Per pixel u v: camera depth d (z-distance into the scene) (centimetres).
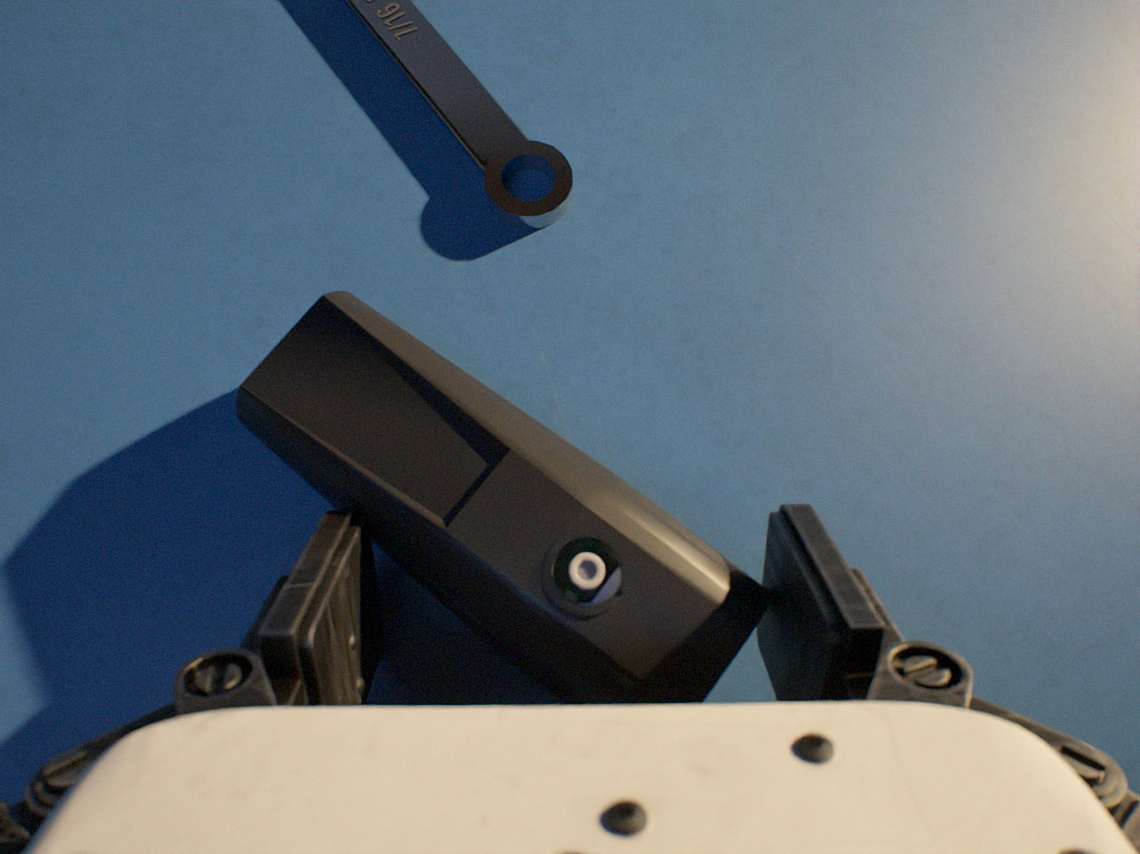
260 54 19.4
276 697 10.7
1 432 16.8
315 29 19.7
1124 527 16.8
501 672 15.8
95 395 17.1
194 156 18.6
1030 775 6.6
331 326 15.0
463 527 13.4
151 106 19.0
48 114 18.9
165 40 19.5
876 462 17.1
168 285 17.8
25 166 18.5
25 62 19.4
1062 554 16.6
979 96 19.6
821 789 6.6
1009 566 16.6
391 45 18.9
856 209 18.6
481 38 19.7
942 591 16.4
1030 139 19.3
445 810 6.4
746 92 19.4
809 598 11.8
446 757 7.0
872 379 17.6
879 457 17.1
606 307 17.8
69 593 16.0
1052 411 17.5
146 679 15.6
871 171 18.9
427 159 18.7
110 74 19.3
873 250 18.4
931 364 17.7
